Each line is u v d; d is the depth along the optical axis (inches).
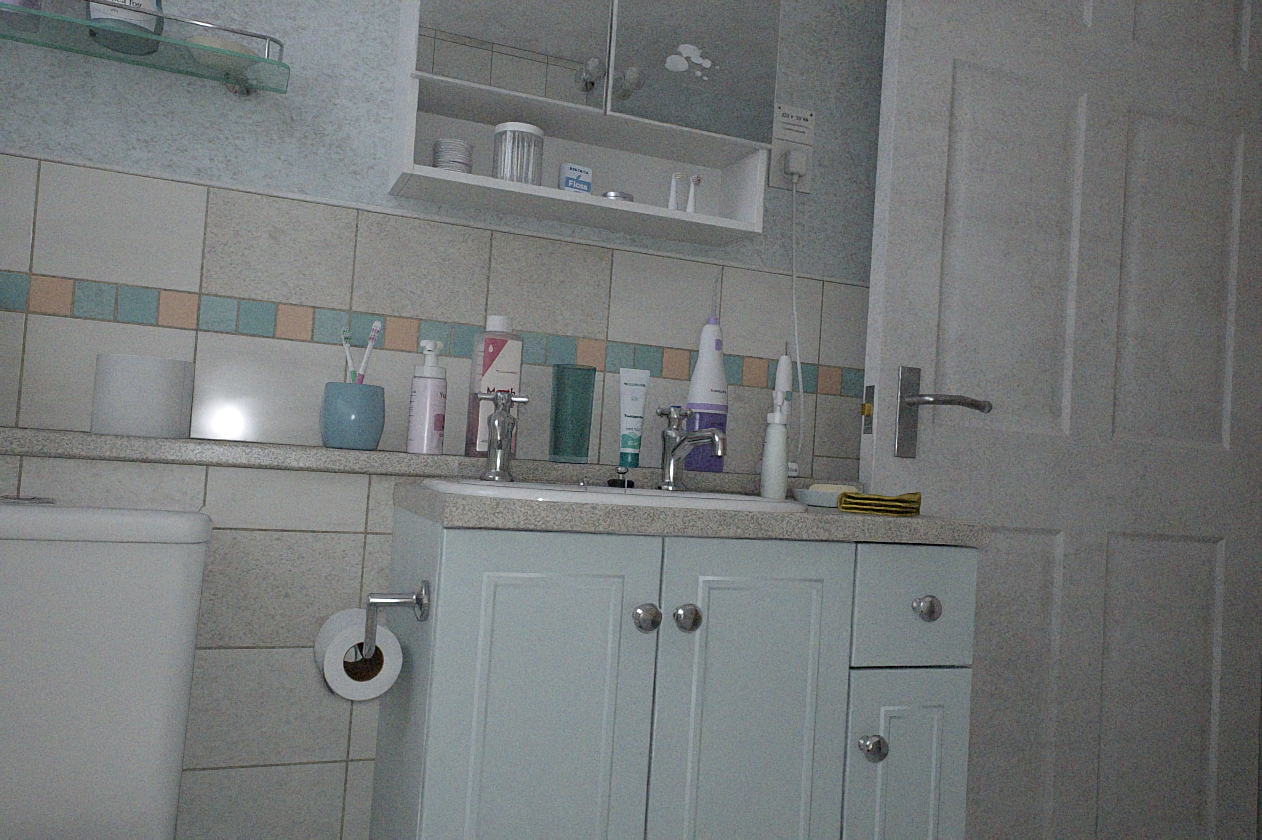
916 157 65.35
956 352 66.51
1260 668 76.92
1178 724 73.68
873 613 49.36
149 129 53.56
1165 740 73.17
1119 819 71.37
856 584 49.08
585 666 43.58
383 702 51.41
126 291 52.77
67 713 41.02
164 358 49.37
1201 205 75.21
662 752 44.96
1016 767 67.94
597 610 43.82
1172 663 73.54
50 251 51.49
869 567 49.30
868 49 71.14
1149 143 73.27
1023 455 68.47
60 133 52.00
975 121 67.27
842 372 69.72
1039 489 68.97
